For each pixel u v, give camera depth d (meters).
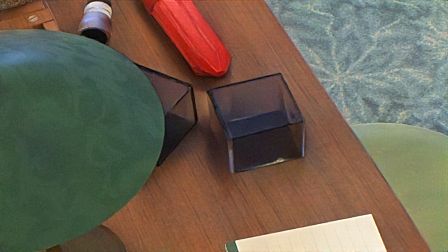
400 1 2.419
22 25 1.258
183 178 1.157
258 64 1.233
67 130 0.801
